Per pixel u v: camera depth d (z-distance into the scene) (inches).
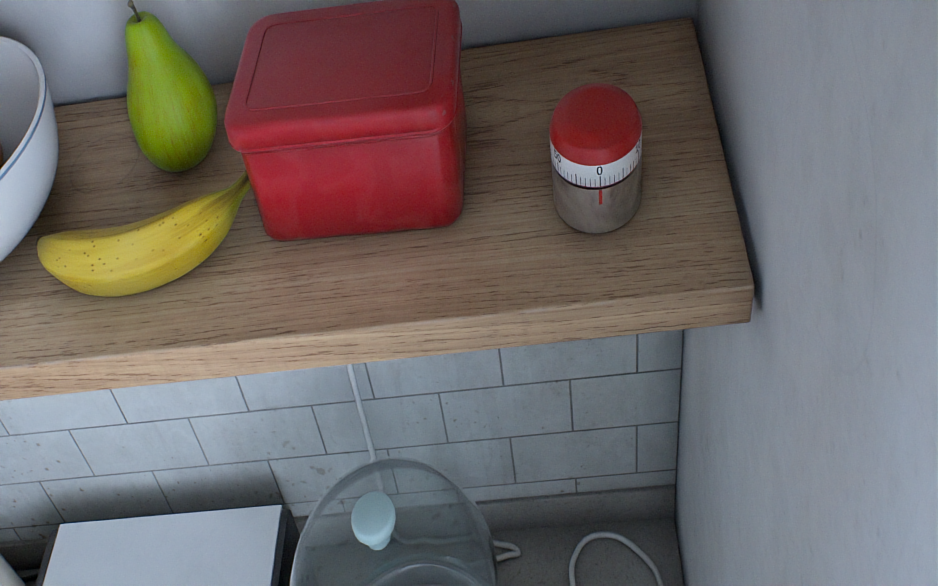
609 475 43.92
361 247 25.64
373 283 24.79
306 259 25.69
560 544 45.59
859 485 16.42
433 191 24.68
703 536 36.45
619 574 44.25
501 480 44.28
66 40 30.66
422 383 40.17
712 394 31.93
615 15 29.82
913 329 13.44
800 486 20.62
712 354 31.37
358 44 24.90
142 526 42.54
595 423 41.62
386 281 24.76
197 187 28.18
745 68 23.35
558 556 45.24
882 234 14.44
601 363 39.24
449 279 24.46
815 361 18.73
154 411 41.57
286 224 25.65
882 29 13.87
